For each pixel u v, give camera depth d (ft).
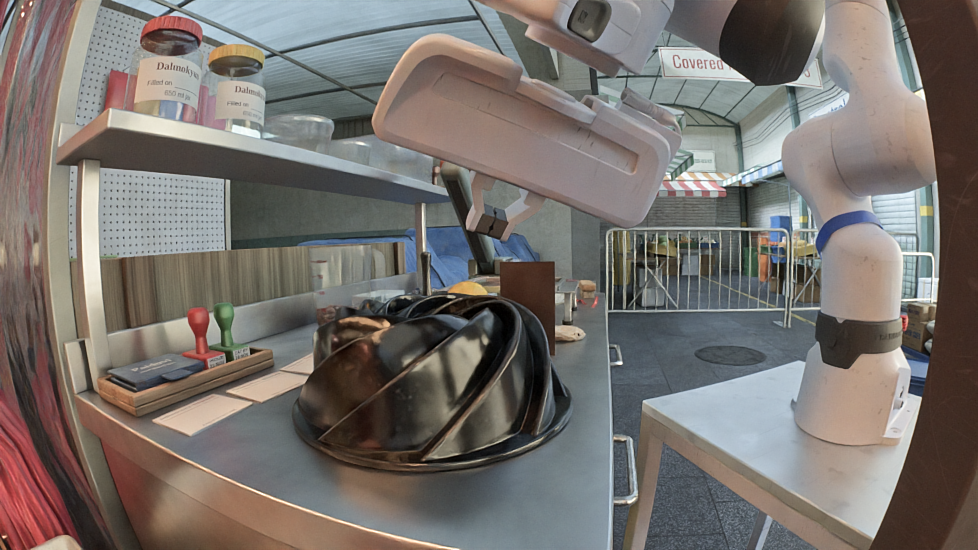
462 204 2.792
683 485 4.681
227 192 5.744
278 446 0.913
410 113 0.779
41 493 1.167
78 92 1.119
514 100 0.785
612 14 0.579
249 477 0.753
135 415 0.948
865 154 0.953
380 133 0.799
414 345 0.961
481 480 0.800
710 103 33.396
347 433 0.898
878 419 0.966
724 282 26.761
